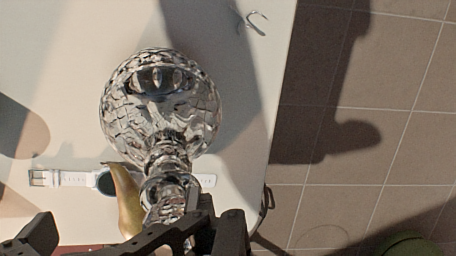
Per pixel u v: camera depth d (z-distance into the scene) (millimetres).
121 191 616
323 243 1893
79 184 643
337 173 1712
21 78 555
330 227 1852
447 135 1721
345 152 1668
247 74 610
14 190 633
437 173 1814
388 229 1926
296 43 1411
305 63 1452
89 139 615
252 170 694
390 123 1639
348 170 1715
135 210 626
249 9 566
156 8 544
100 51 557
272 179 1668
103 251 191
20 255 204
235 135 656
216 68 597
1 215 650
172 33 563
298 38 1404
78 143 615
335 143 1638
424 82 1577
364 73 1512
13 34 526
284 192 1711
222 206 719
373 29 1436
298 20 1374
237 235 201
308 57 1443
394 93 1576
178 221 224
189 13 554
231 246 192
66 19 530
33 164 618
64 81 568
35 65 550
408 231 1942
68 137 608
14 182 626
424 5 1427
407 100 1602
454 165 1810
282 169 1653
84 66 563
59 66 557
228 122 643
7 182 624
